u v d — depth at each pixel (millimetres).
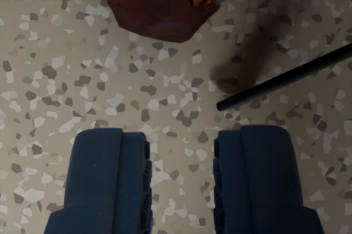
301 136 216
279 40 218
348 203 213
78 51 224
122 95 222
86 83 223
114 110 222
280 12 218
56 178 223
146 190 121
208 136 219
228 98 210
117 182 118
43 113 224
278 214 108
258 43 219
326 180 214
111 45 223
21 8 227
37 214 223
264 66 218
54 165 223
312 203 214
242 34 219
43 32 225
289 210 108
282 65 218
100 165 121
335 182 214
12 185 224
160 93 221
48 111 224
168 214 219
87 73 223
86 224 110
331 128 215
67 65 224
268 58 218
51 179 223
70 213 113
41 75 225
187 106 220
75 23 225
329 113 215
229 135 126
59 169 223
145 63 222
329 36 217
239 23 220
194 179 218
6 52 226
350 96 215
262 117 217
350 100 215
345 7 217
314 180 215
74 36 224
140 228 113
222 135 126
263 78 218
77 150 126
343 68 216
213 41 220
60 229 110
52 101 224
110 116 222
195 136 219
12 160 224
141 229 114
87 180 119
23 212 223
